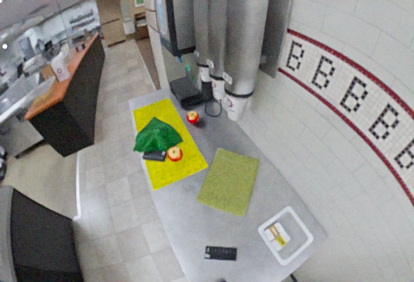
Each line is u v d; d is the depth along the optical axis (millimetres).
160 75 1468
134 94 2691
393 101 192
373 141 267
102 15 4120
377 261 216
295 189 639
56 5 1980
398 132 193
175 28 644
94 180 1556
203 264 453
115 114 2336
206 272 431
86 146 1857
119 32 4958
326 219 484
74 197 1372
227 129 899
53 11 2456
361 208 323
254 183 668
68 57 1996
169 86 1154
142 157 742
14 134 1313
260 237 517
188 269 438
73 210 1263
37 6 1126
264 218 569
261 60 511
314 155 488
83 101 1933
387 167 231
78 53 2340
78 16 4906
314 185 521
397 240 164
